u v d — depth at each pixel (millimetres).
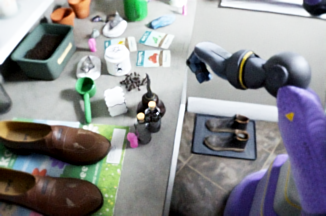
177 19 1045
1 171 582
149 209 573
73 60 893
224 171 1603
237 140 1578
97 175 621
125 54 807
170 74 842
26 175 574
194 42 1437
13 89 810
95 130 703
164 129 709
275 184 1070
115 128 707
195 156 1672
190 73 1625
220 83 1652
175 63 875
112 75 842
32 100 779
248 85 385
